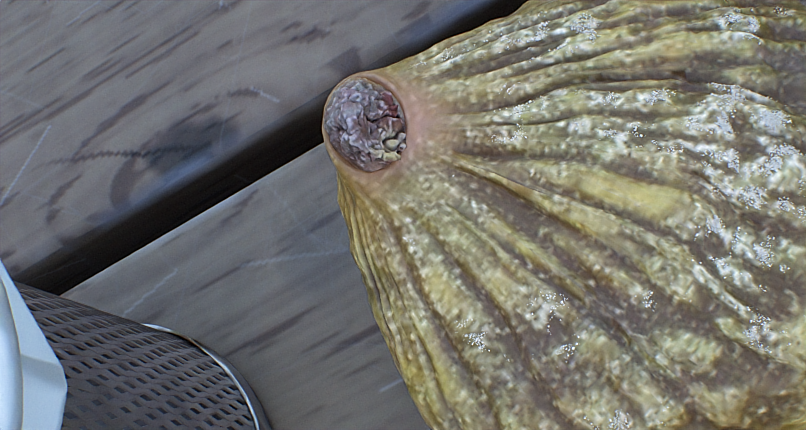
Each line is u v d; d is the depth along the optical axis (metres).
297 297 0.156
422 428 0.146
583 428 0.121
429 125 0.131
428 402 0.127
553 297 0.123
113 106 0.173
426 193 0.129
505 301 0.125
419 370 0.127
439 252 0.128
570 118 0.127
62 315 0.133
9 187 0.177
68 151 0.175
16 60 0.182
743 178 0.121
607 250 0.123
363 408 0.149
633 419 0.120
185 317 0.161
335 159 0.131
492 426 0.124
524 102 0.129
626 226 0.122
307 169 0.159
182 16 0.172
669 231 0.121
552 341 0.123
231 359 0.158
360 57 0.160
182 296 0.162
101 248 0.174
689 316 0.120
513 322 0.124
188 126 0.168
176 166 0.167
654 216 0.121
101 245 0.174
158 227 0.174
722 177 0.121
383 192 0.130
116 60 0.175
